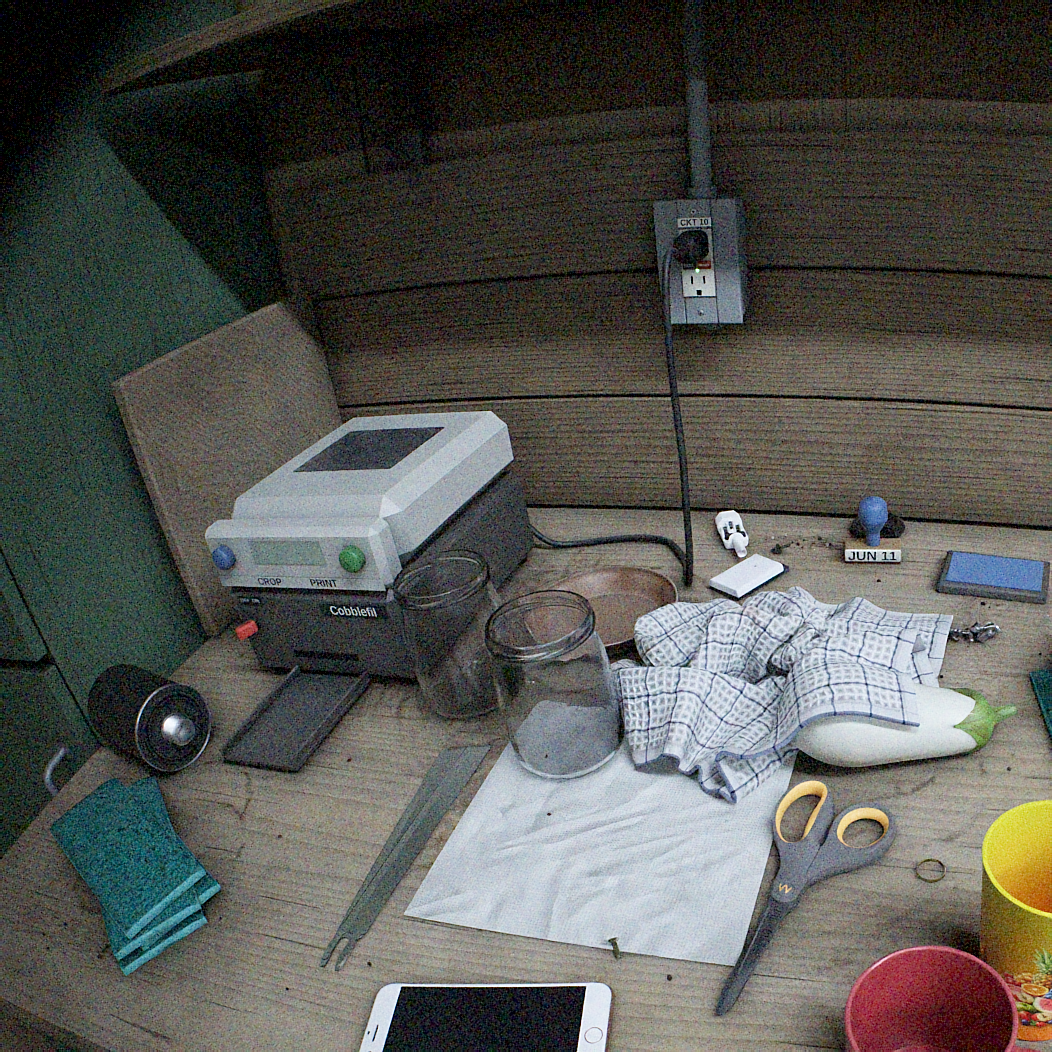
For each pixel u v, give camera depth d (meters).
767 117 0.768
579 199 0.810
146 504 0.741
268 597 0.695
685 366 0.918
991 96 0.737
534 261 0.854
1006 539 0.974
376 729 0.700
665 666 0.667
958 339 0.873
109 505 0.690
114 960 0.488
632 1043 0.482
